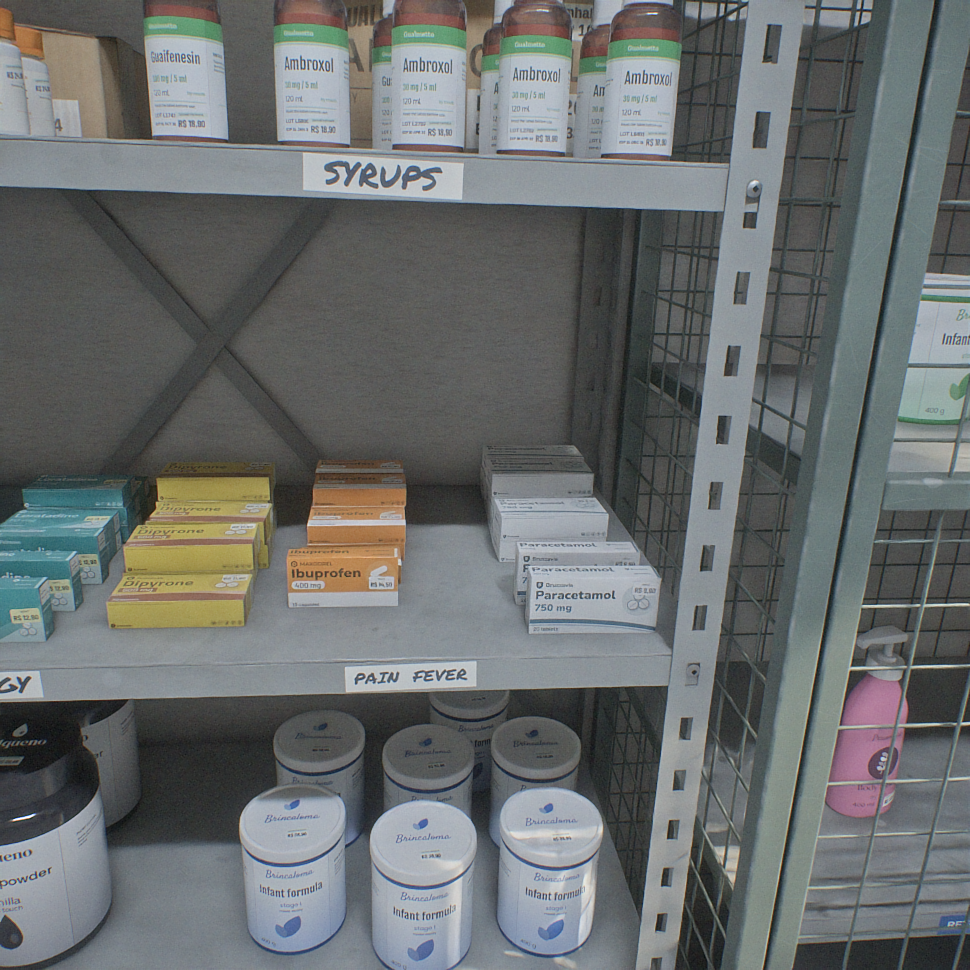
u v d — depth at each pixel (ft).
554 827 2.692
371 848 2.581
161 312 3.151
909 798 2.884
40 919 2.532
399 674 2.130
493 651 2.165
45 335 3.136
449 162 1.765
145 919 2.783
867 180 1.633
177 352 3.203
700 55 3.057
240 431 3.321
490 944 2.735
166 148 1.704
